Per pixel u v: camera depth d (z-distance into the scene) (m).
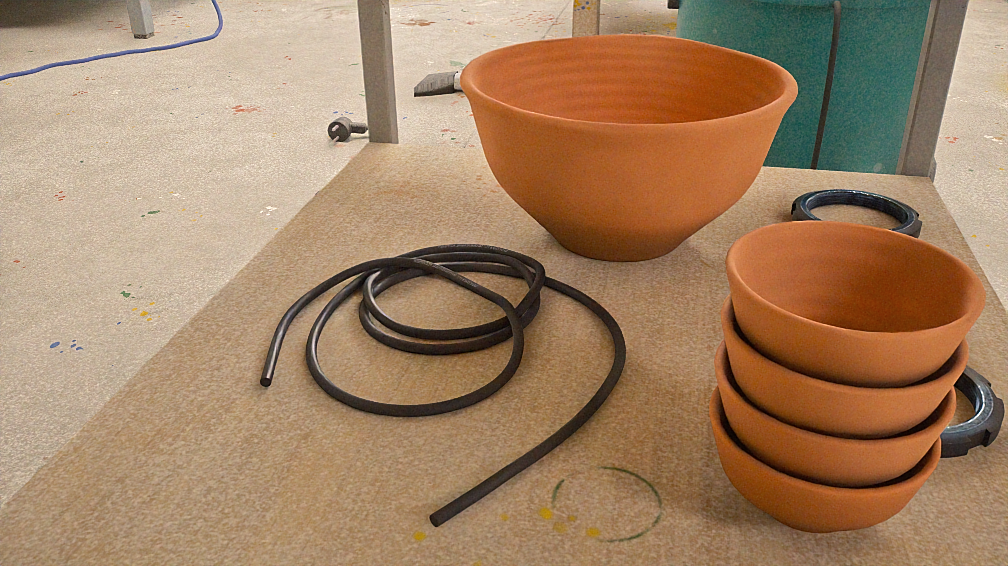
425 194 0.783
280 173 1.338
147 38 2.144
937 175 1.304
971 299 0.362
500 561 0.402
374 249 0.687
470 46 2.031
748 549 0.406
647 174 0.567
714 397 0.425
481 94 0.603
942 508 0.428
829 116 0.988
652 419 0.494
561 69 0.744
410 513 0.430
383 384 0.526
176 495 0.443
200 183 1.306
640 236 0.617
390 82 0.883
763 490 0.388
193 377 0.535
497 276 0.645
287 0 2.549
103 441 0.481
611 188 0.577
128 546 0.412
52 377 0.862
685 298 0.614
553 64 0.741
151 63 1.933
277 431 0.488
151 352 0.900
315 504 0.436
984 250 1.084
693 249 0.681
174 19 2.340
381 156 0.869
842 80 0.967
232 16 2.362
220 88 1.751
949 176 1.300
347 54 1.979
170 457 0.469
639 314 0.595
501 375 0.521
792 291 0.420
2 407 0.819
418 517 0.427
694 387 0.520
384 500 0.438
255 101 1.669
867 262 0.415
